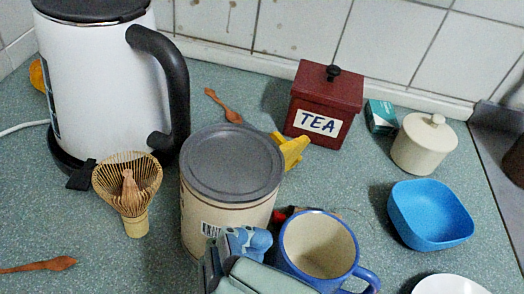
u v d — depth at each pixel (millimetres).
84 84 375
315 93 512
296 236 400
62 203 437
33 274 373
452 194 493
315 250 417
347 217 491
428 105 684
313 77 537
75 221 423
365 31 620
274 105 637
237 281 182
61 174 466
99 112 399
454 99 684
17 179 450
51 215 423
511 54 605
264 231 235
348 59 662
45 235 405
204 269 230
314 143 579
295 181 522
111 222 430
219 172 334
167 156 491
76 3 339
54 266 377
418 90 683
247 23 645
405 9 583
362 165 567
